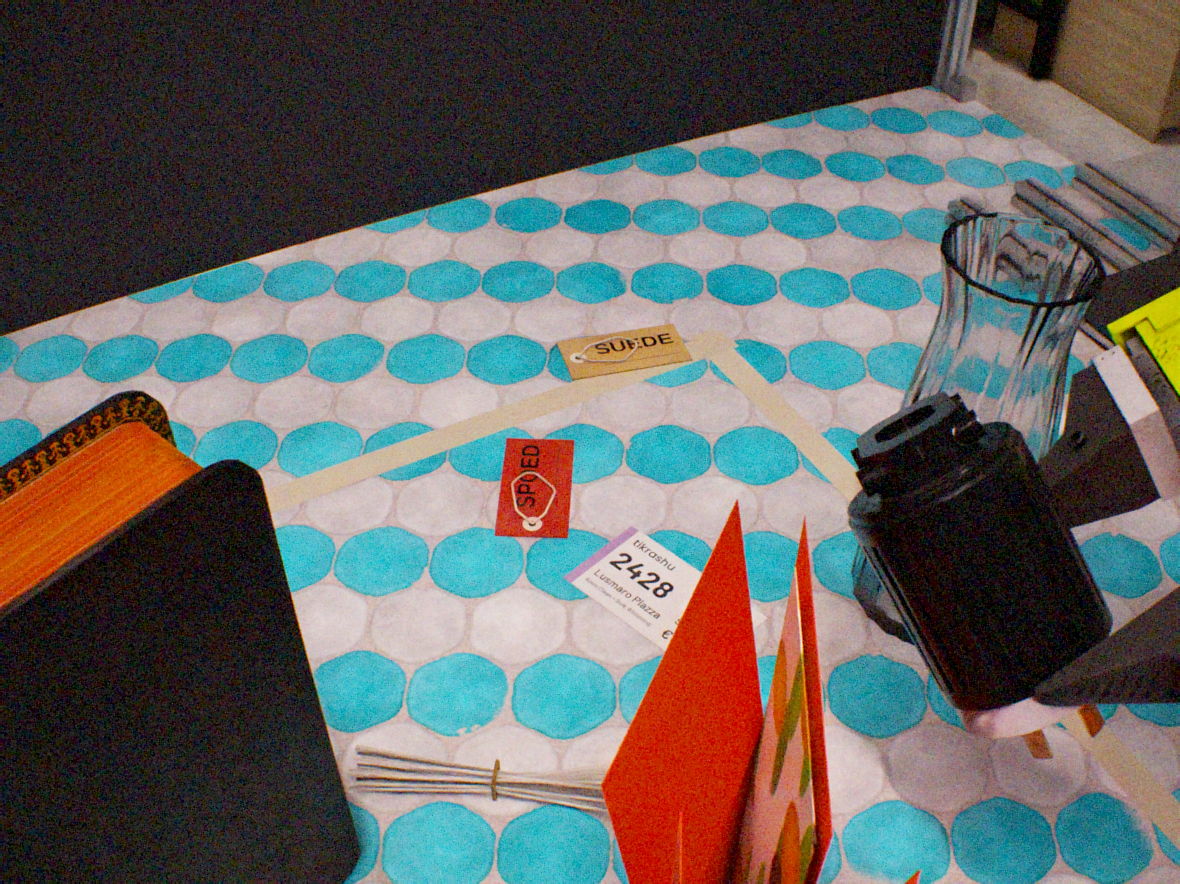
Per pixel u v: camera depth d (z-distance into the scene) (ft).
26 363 2.399
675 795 1.112
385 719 1.797
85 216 2.402
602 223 2.797
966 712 1.207
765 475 2.197
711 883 1.373
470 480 2.173
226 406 2.308
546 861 1.631
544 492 2.149
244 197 2.571
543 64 2.737
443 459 2.212
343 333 2.480
